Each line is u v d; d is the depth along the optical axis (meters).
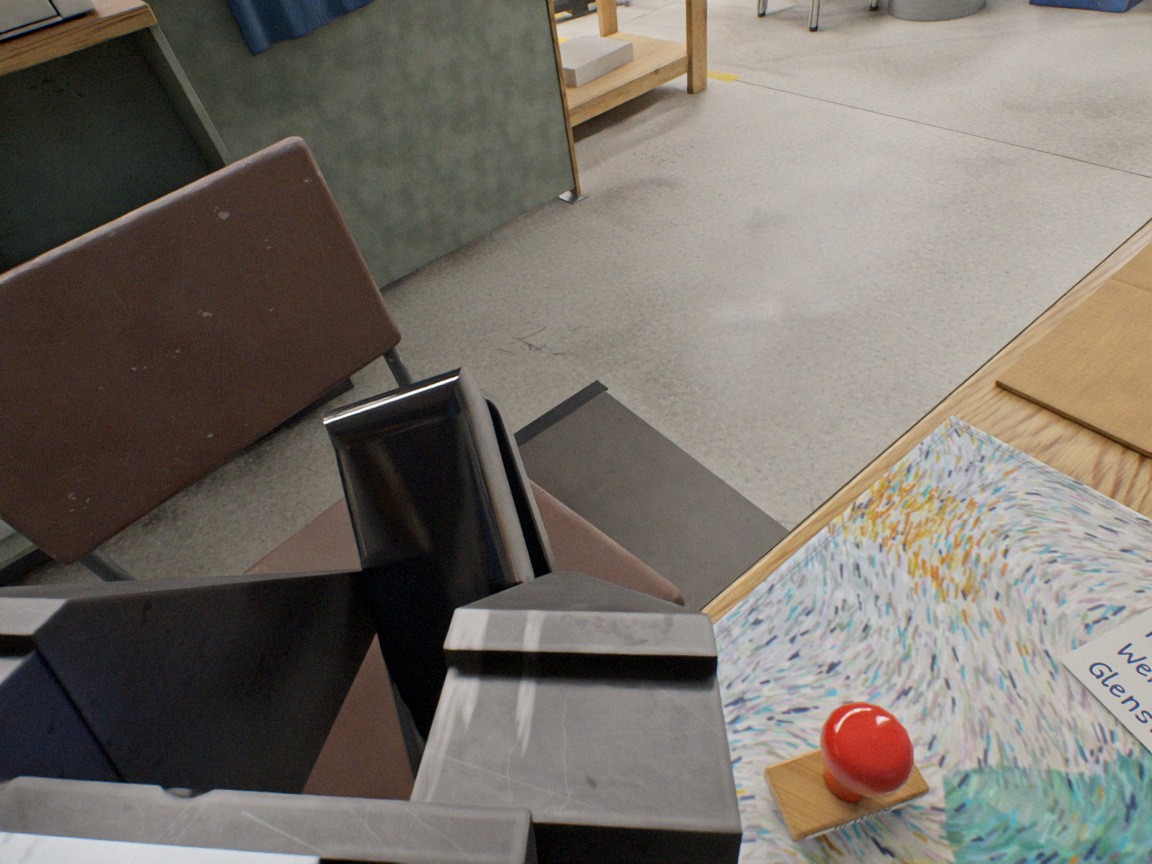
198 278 0.555
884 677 0.296
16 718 0.061
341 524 0.745
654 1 3.787
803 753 0.267
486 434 0.145
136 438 0.569
